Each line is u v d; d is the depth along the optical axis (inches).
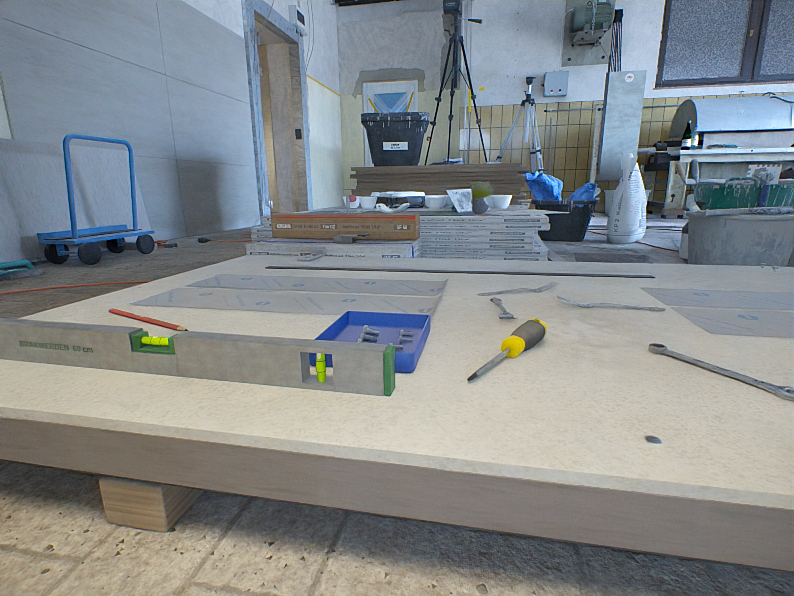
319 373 19.26
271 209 291.35
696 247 69.41
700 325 27.56
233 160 160.92
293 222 68.36
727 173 184.61
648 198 219.77
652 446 14.77
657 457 14.17
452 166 117.02
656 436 15.37
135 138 115.75
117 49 109.00
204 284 41.07
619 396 18.35
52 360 22.28
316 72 235.59
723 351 23.23
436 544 17.63
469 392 18.85
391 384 18.50
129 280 71.17
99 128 104.87
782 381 19.58
